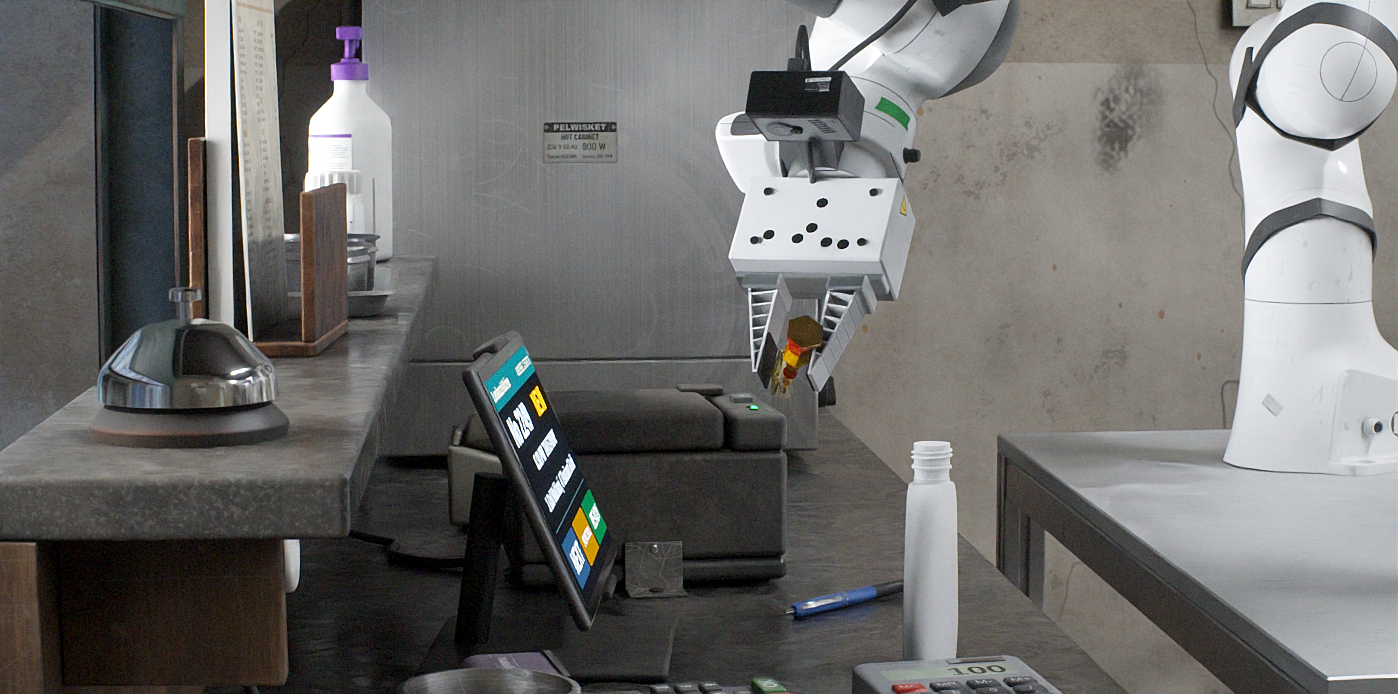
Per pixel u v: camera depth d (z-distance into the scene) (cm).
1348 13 203.3
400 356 144.2
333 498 95.1
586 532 158.0
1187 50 288.8
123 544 98.6
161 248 256.3
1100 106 288.5
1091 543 197.2
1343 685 135.3
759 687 129.0
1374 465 209.1
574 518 156.2
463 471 202.1
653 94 235.8
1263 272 213.0
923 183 287.6
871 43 170.8
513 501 178.5
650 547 177.5
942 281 288.8
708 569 178.6
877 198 170.2
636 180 236.4
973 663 145.0
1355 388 210.7
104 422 103.6
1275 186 213.7
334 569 185.9
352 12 278.5
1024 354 290.3
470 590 156.9
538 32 234.4
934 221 288.1
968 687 140.1
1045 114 288.1
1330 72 201.7
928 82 175.3
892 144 173.3
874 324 288.6
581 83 235.2
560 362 237.4
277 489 94.9
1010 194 288.6
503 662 125.2
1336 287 210.7
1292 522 186.0
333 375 129.8
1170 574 170.8
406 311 169.5
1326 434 210.0
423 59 233.7
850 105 167.0
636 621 164.4
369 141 220.5
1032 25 287.1
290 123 281.0
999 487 237.1
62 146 249.7
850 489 224.1
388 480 230.2
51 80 249.0
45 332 251.2
